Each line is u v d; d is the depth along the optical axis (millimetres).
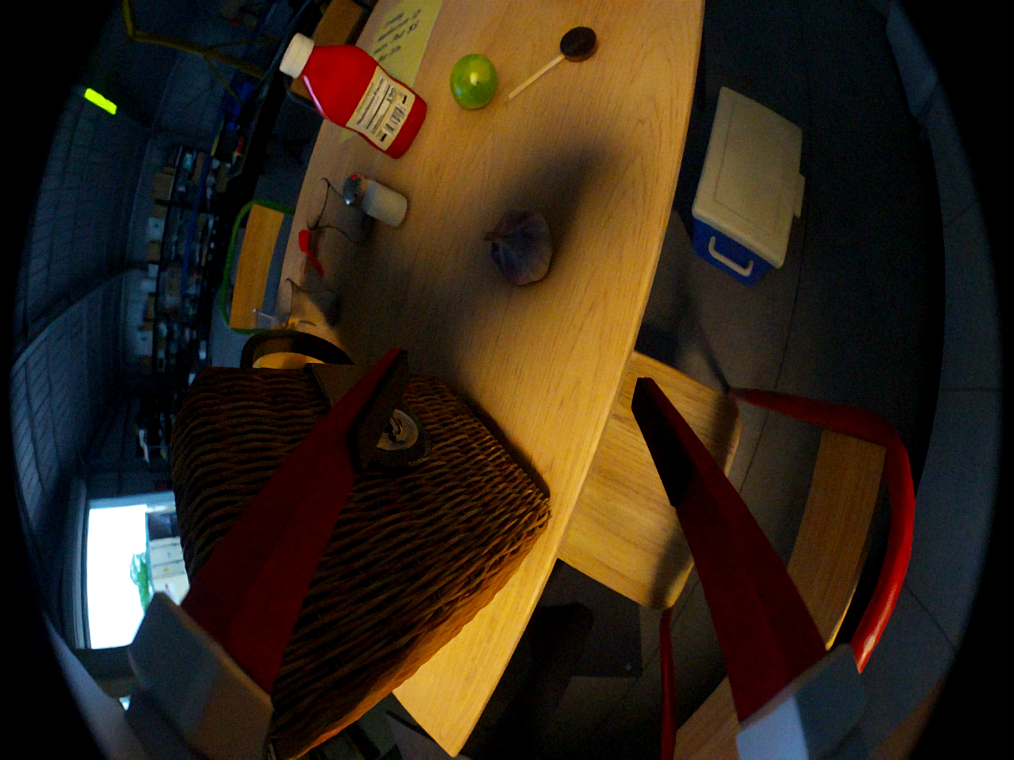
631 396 500
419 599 120
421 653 134
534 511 230
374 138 323
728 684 217
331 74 231
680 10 186
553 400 269
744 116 486
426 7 368
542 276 256
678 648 809
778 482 680
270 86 1766
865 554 95
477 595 164
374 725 1757
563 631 846
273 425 132
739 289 745
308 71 212
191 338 5906
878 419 107
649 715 834
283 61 188
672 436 61
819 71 450
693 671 772
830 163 516
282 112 2981
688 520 52
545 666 710
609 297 244
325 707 71
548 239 243
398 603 111
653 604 470
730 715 180
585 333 254
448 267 326
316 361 476
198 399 104
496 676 300
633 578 491
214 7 2420
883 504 436
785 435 673
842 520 133
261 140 1959
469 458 231
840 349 564
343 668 78
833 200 532
